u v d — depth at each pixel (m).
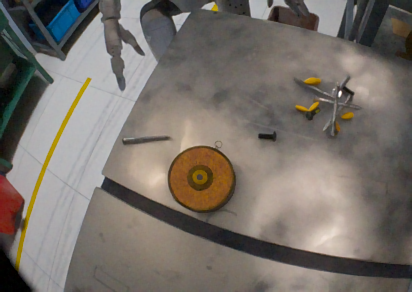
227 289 0.298
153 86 0.470
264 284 0.301
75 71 1.471
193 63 0.493
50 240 0.922
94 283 0.286
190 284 0.301
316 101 0.444
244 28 0.535
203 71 0.483
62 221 0.988
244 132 0.420
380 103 0.439
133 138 0.407
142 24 0.652
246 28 0.535
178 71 0.485
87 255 0.311
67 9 1.426
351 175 0.377
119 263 0.311
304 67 0.481
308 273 0.306
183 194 0.350
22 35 1.398
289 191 0.371
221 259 0.322
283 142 0.410
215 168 0.369
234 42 0.516
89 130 1.253
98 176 1.124
